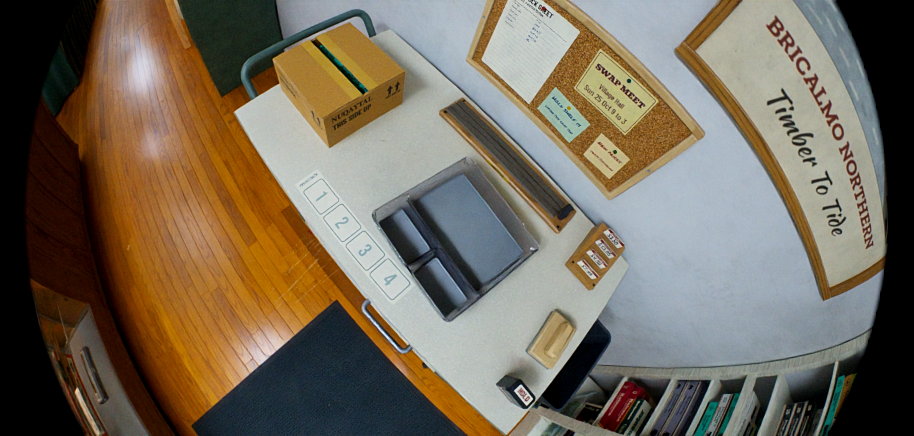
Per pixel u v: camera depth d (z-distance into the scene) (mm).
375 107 620
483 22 578
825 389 279
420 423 1164
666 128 445
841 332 244
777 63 237
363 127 643
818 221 272
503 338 549
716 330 582
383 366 1223
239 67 1443
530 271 610
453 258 579
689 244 540
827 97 185
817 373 316
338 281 1316
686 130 417
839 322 251
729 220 438
